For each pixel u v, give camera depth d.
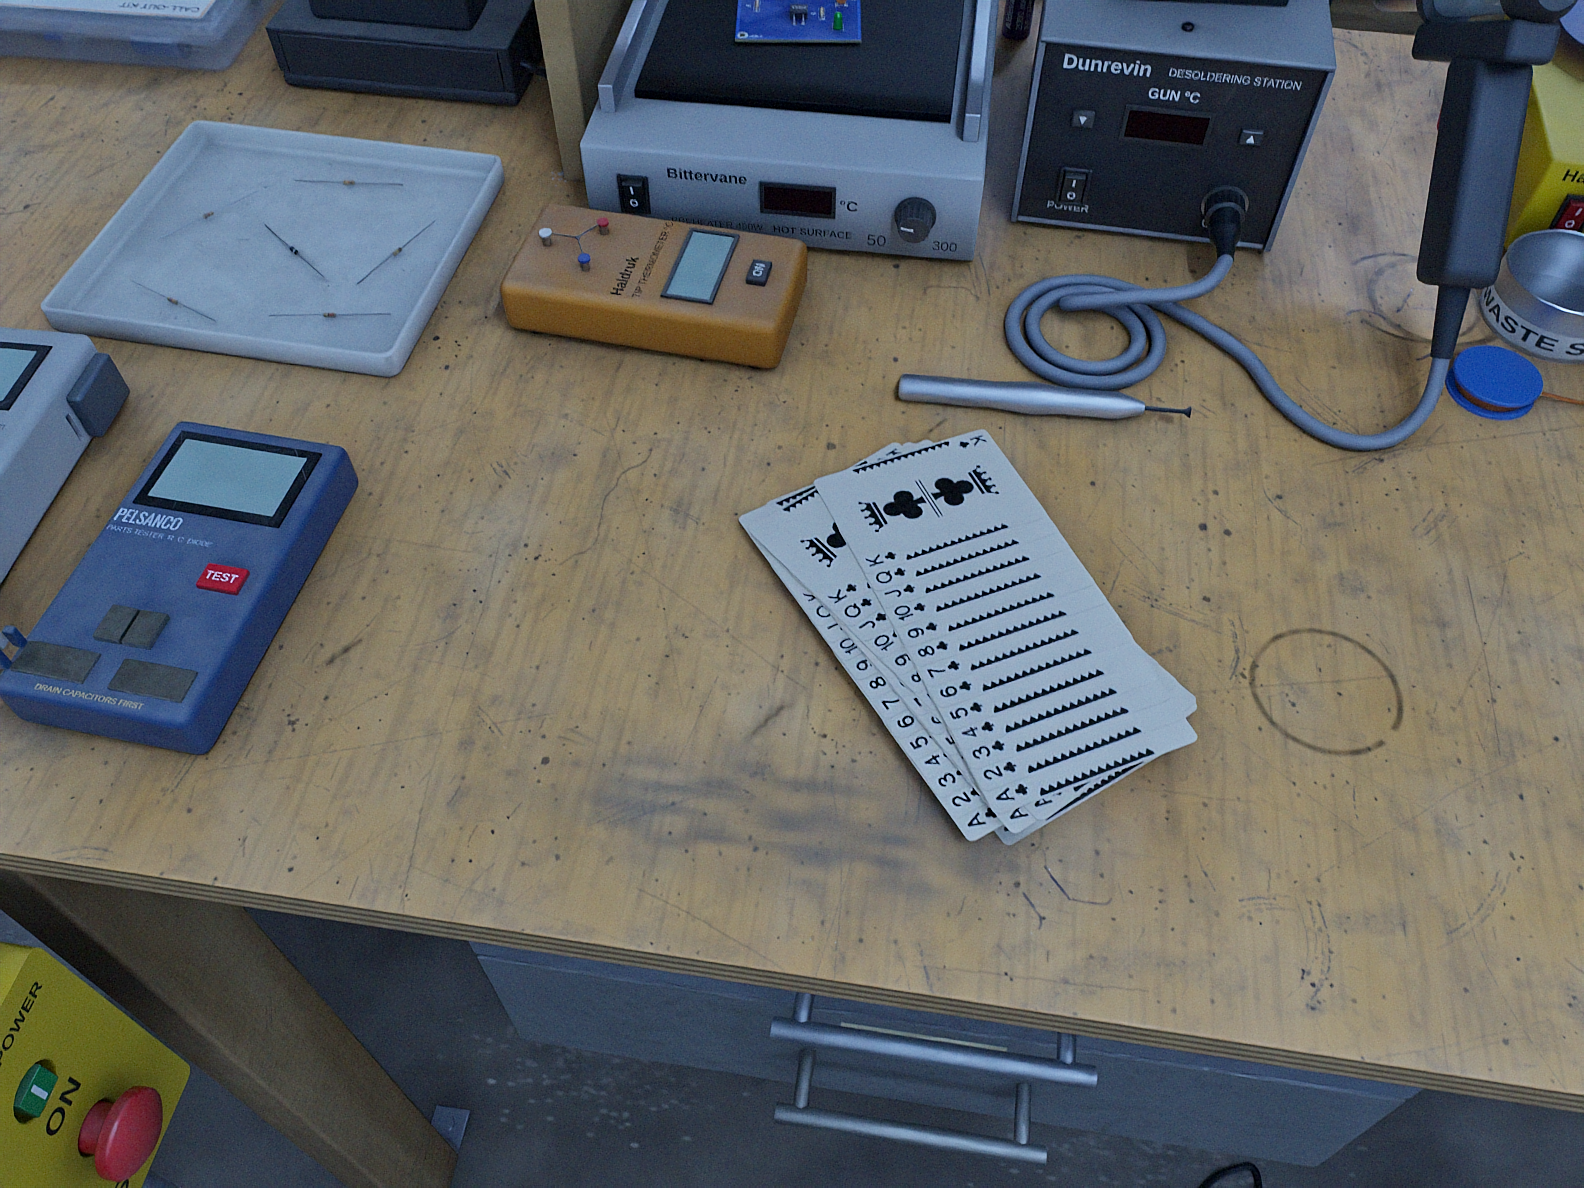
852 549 0.554
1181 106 0.635
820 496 0.578
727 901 0.470
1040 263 0.691
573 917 0.466
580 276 0.632
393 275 0.680
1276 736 0.513
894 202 0.660
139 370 0.640
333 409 0.623
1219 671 0.532
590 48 0.695
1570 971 0.455
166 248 0.694
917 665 0.514
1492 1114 1.245
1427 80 0.800
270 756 0.507
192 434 0.571
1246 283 0.682
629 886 0.474
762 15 0.718
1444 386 0.635
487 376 0.638
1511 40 0.545
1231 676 0.530
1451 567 0.565
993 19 0.733
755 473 0.598
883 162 0.650
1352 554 0.570
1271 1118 0.623
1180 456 0.606
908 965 0.456
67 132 0.763
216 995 0.724
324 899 0.470
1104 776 0.488
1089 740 0.492
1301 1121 0.620
